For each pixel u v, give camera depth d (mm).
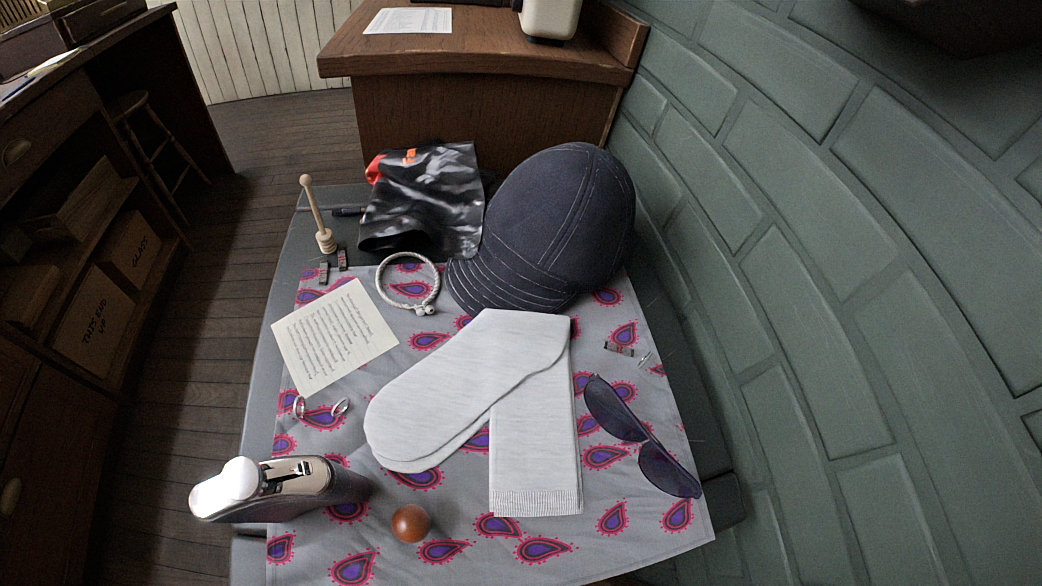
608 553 236
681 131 388
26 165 450
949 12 66
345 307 357
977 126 92
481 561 229
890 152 151
